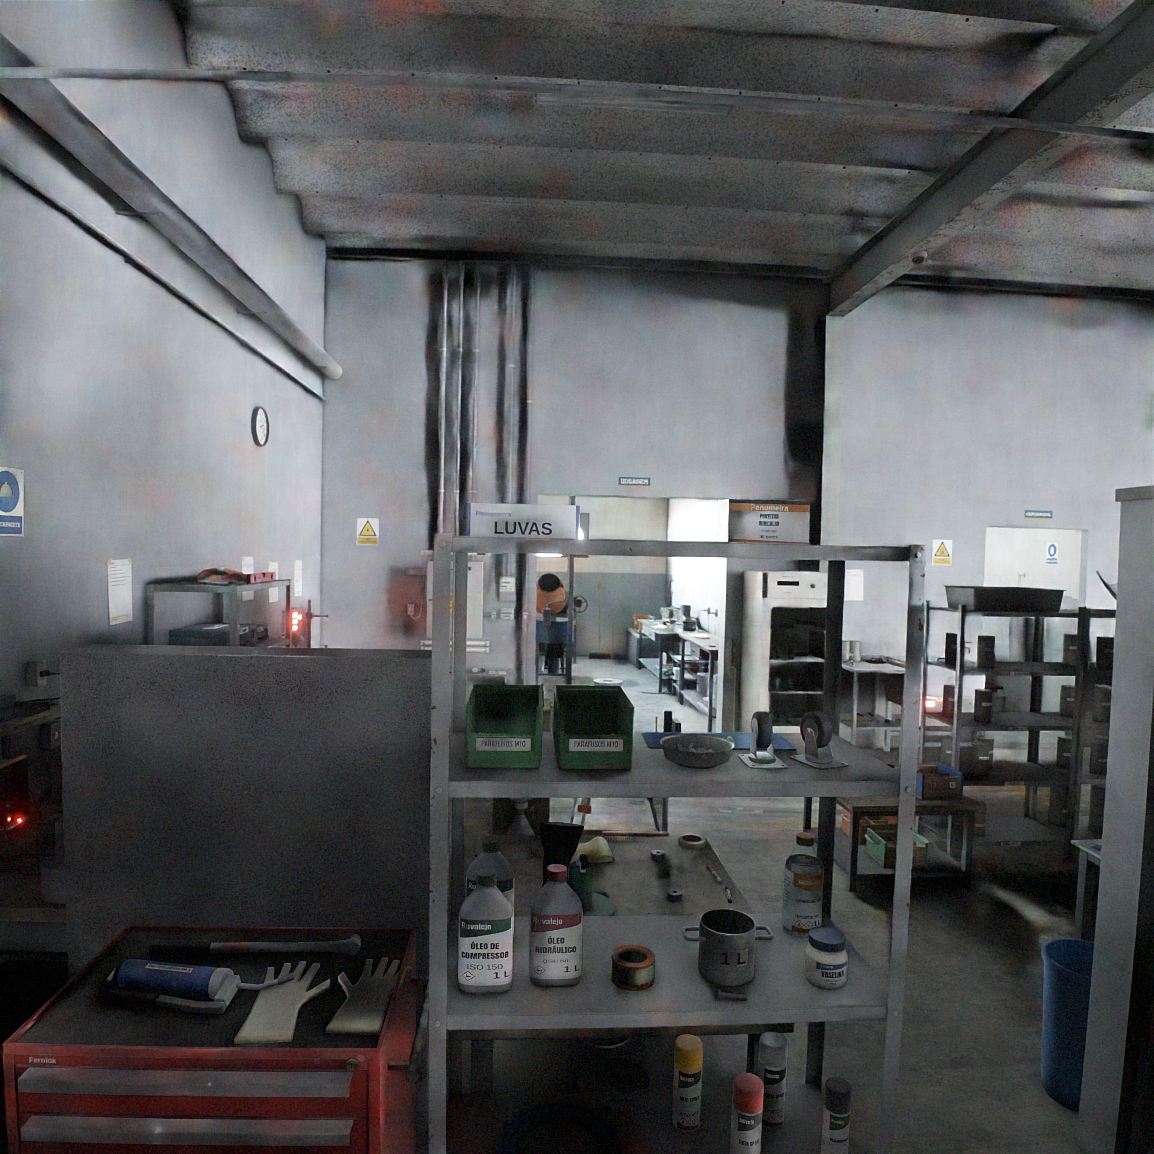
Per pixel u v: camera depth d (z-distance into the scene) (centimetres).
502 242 701.7
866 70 422.6
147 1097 133.1
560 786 141.8
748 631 709.8
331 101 474.1
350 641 713.3
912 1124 245.9
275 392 570.8
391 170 554.1
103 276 332.8
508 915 149.6
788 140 496.7
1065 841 467.9
